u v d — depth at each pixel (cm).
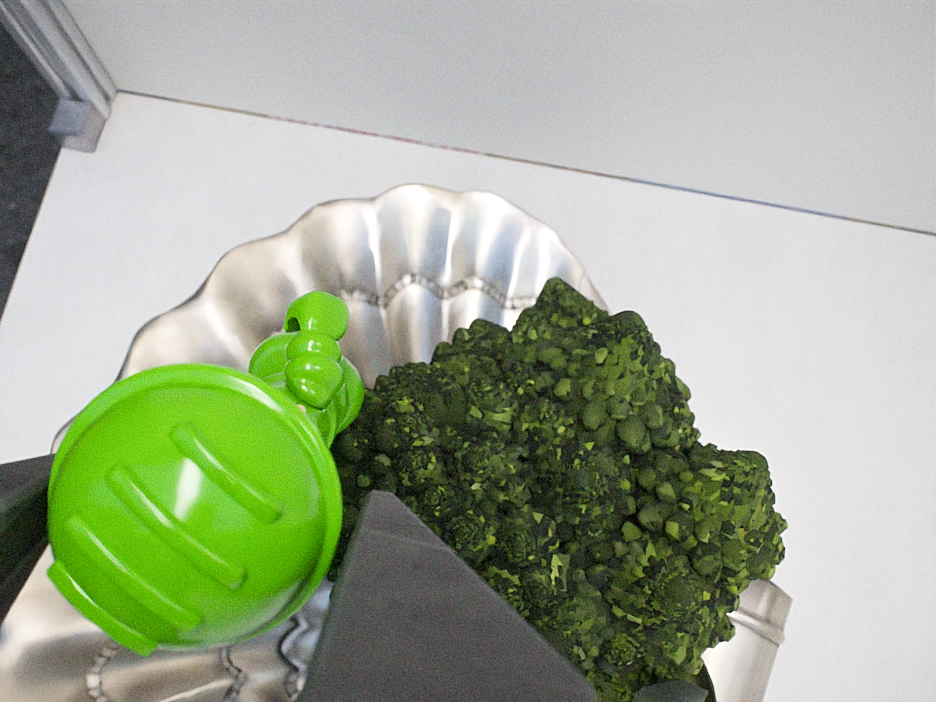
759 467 19.1
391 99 37.0
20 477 10.0
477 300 33.7
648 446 21.0
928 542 36.3
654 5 28.4
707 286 39.2
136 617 8.7
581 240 39.5
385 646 7.0
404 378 23.8
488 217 33.4
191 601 8.7
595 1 28.7
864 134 33.8
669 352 38.1
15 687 27.2
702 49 30.3
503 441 20.6
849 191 38.3
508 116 36.8
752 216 40.5
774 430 37.3
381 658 6.8
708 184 39.9
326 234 32.8
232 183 39.0
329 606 7.8
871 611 35.2
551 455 20.4
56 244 37.5
